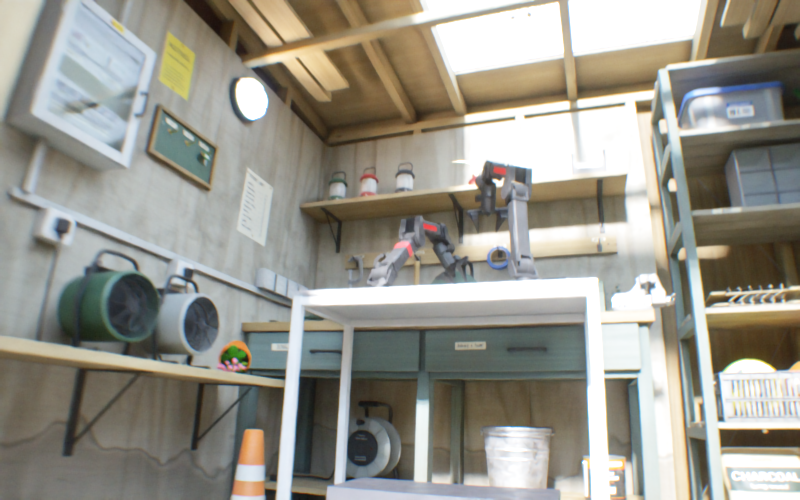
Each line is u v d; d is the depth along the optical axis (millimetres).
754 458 1695
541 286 1362
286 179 2572
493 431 1894
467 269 2526
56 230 1316
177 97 1867
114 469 1493
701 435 1727
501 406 2280
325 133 3121
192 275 1791
